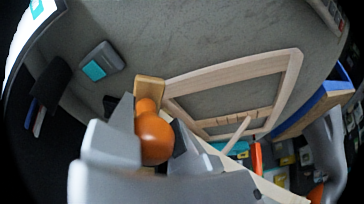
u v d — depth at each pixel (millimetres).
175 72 149
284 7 55
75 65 129
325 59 74
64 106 170
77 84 173
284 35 81
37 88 62
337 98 100
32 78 68
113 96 205
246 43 104
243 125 214
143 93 88
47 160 88
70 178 143
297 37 75
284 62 101
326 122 161
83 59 112
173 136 62
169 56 128
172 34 104
